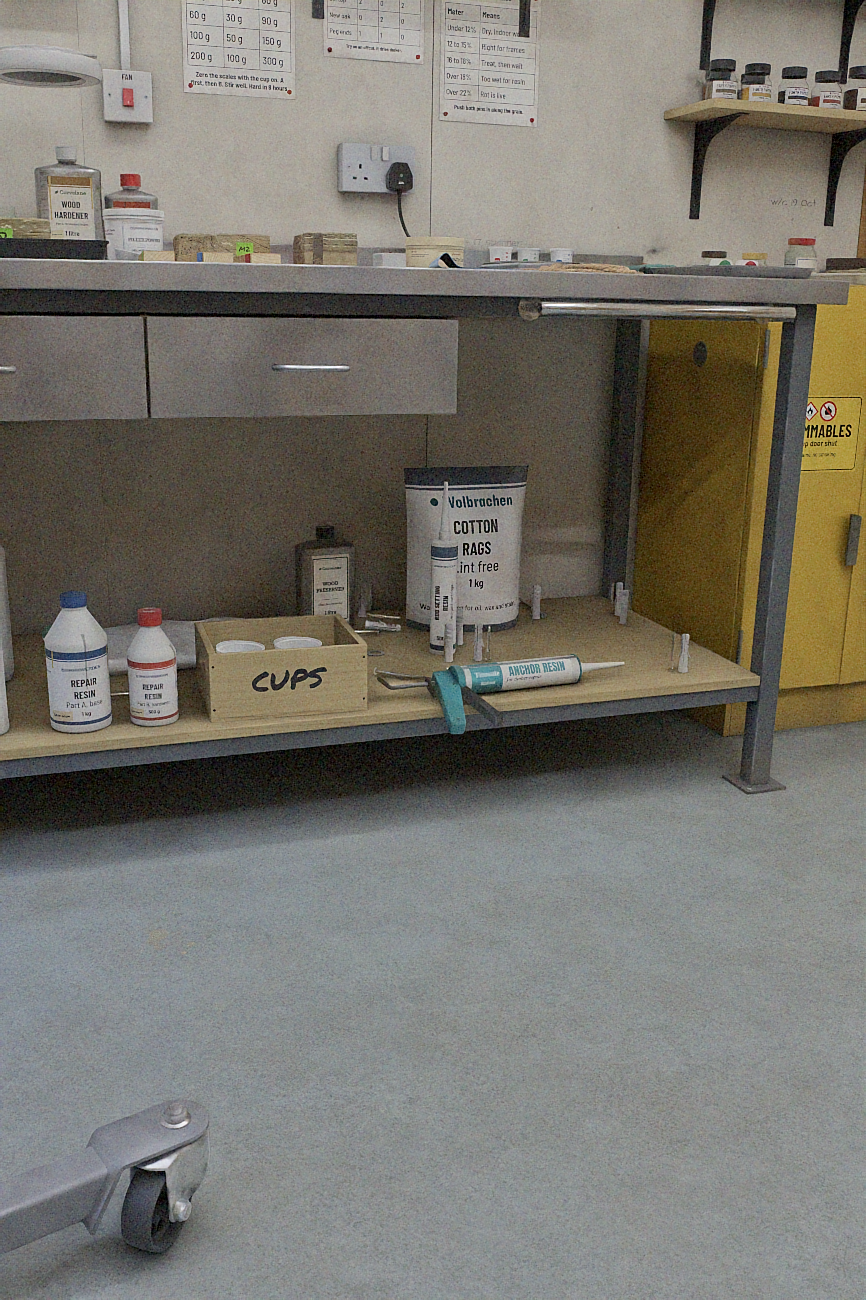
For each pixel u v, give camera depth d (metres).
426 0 2.287
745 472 2.318
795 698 2.502
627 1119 1.304
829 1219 1.161
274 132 2.264
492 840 1.978
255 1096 1.331
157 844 1.940
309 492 2.479
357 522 2.531
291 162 2.289
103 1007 1.492
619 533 2.652
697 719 2.558
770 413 2.268
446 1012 1.496
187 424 2.361
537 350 2.557
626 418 2.581
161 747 1.821
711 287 1.860
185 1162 1.110
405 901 1.772
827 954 1.644
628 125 2.486
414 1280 1.081
